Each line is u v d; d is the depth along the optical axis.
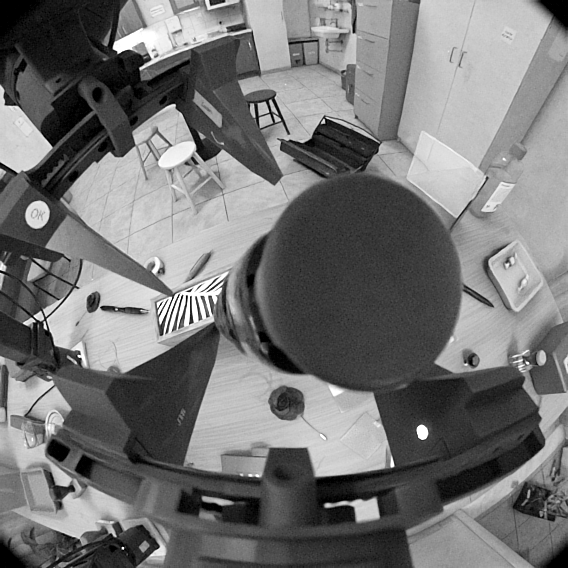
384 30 0.890
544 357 0.190
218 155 1.979
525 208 1.056
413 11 0.689
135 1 1.216
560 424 0.730
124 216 1.853
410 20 0.758
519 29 0.298
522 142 0.844
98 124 0.069
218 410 0.304
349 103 2.190
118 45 1.729
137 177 2.076
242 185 1.764
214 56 0.070
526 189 0.985
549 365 0.200
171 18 1.676
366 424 0.273
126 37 1.676
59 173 0.066
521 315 0.290
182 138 2.246
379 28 0.910
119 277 0.413
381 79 1.284
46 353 0.244
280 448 0.052
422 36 0.807
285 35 2.244
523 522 0.521
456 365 0.285
